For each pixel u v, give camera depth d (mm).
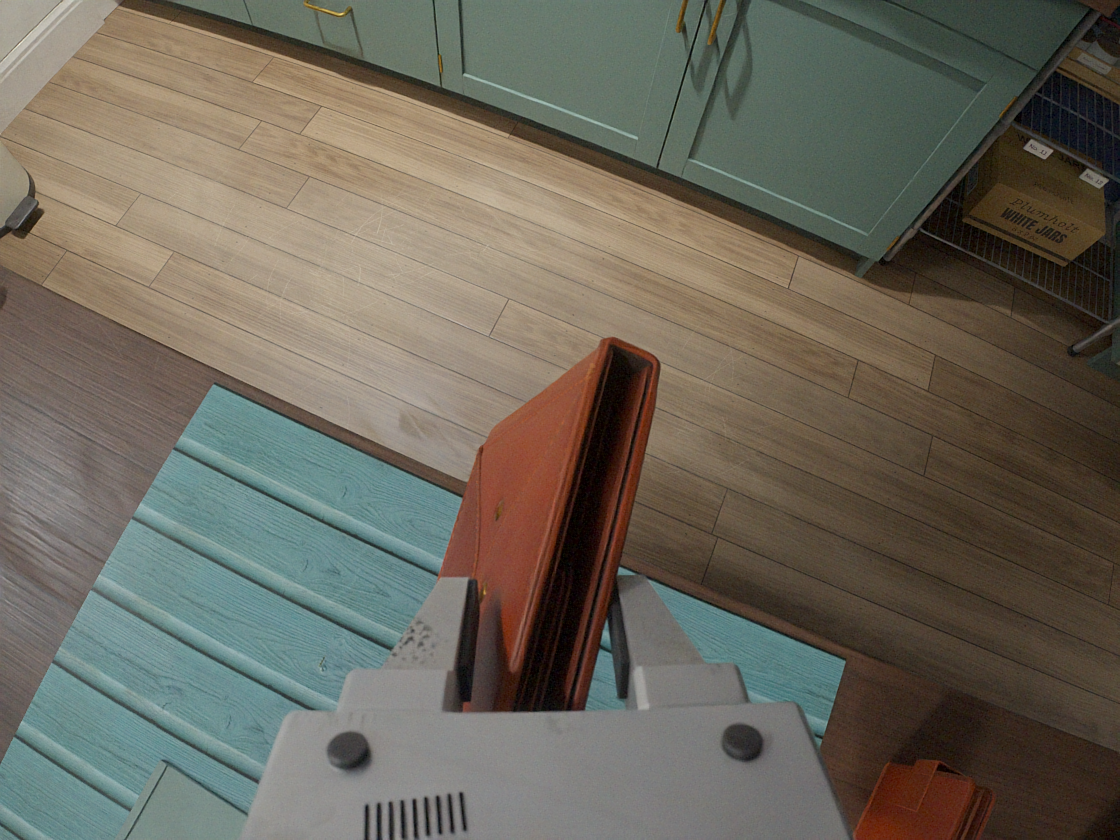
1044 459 1537
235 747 385
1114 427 1589
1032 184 1428
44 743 371
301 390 1432
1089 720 1329
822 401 1533
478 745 96
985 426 1552
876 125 1246
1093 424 1586
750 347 1563
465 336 1508
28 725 373
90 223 1527
